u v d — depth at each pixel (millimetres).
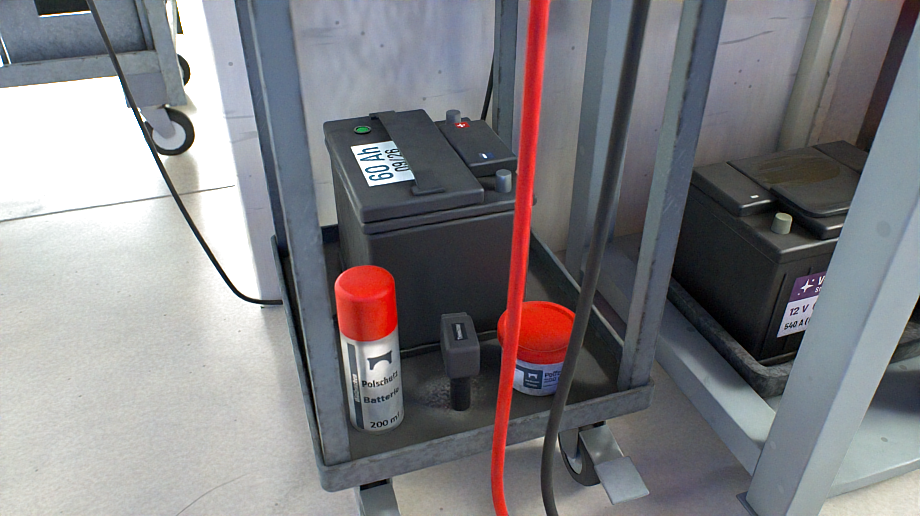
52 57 1294
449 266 697
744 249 793
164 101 1363
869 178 528
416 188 653
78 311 1032
